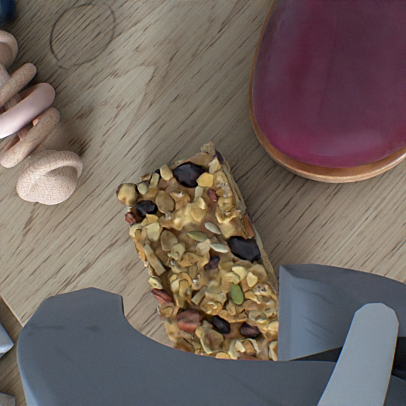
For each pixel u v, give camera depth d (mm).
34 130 272
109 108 299
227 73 275
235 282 216
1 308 418
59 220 297
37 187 264
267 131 226
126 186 242
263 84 225
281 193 251
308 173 227
